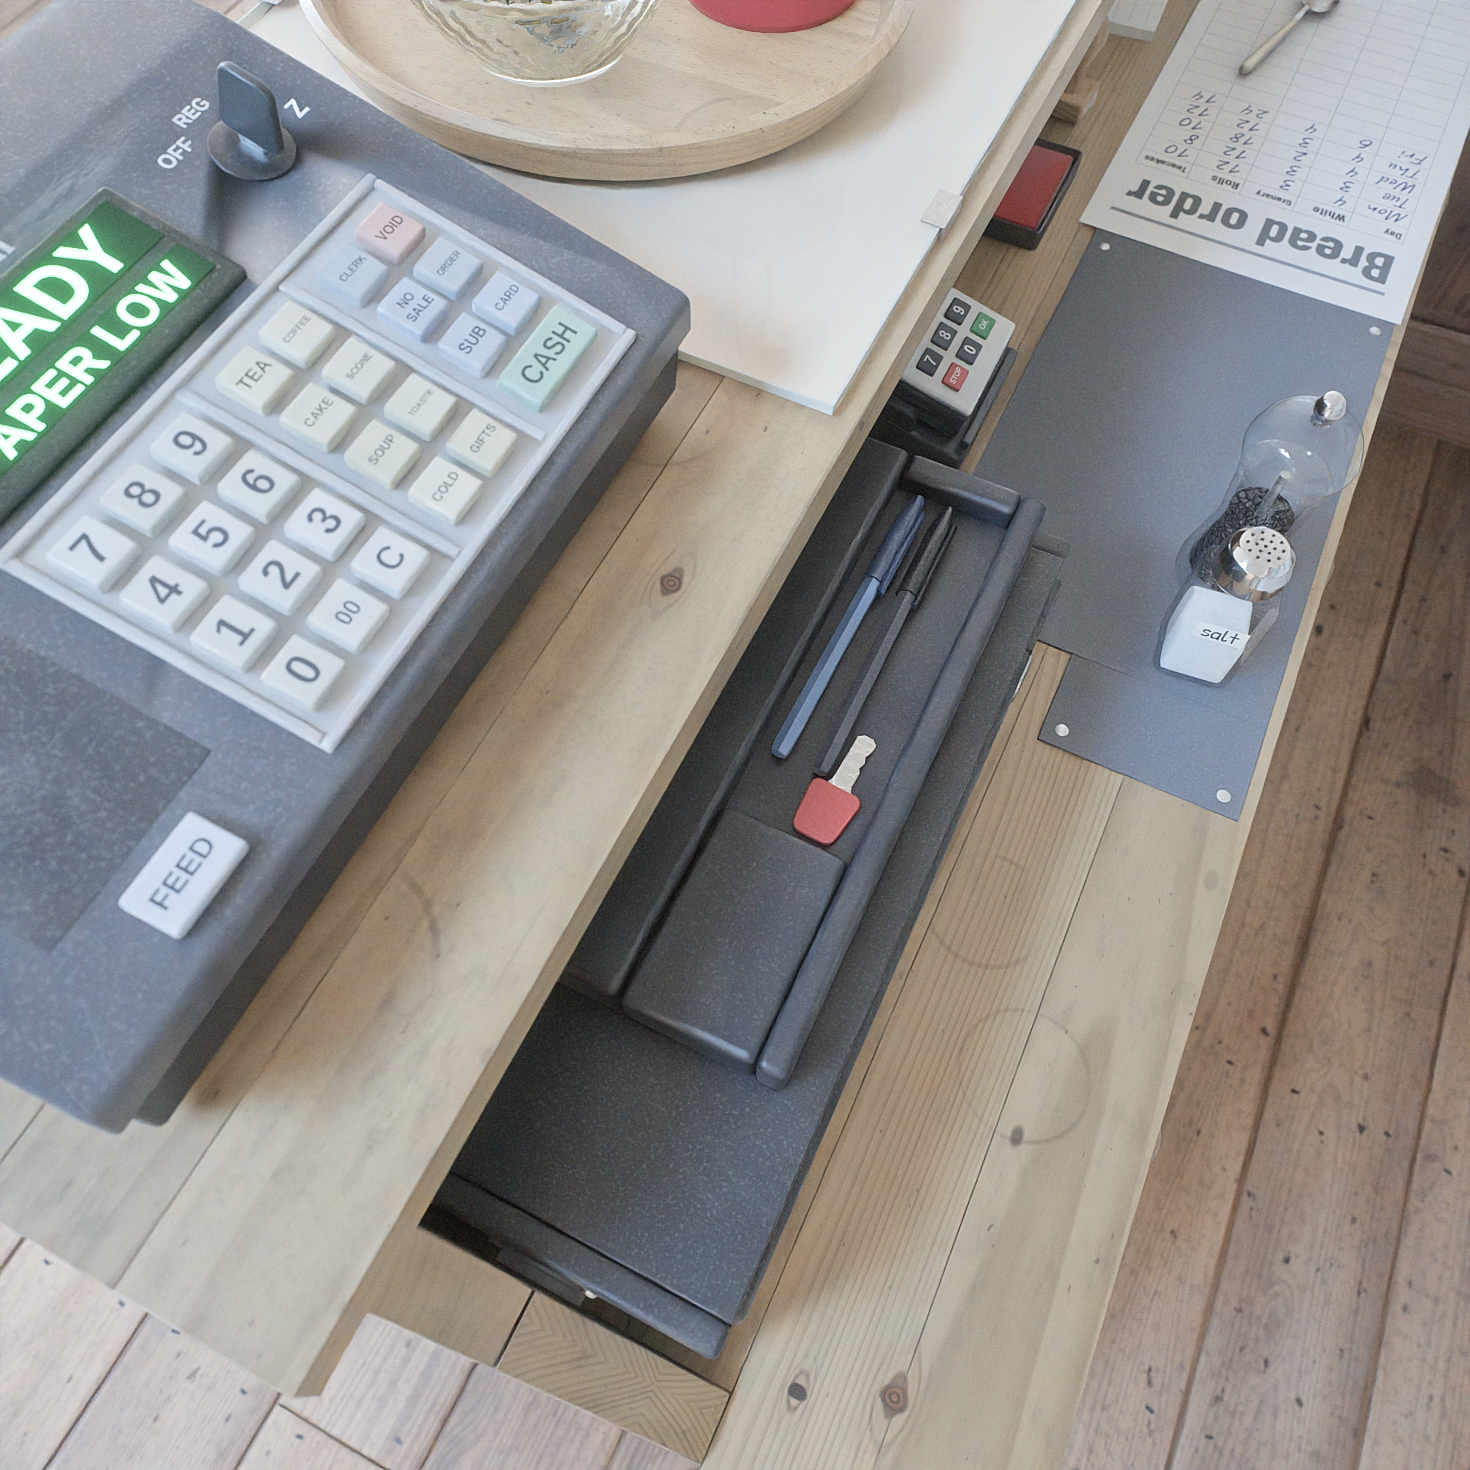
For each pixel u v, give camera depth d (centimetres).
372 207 38.6
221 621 31.9
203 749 31.2
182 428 33.6
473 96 51.6
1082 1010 53.5
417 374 36.8
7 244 35.1
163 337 34.9
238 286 36.5
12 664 30.8
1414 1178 137.6
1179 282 75.6
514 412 37.2
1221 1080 142.5
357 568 33.5
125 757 30.7
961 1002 53.6
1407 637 173.0
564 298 39.0
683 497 43.2
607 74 52.5
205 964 29.5
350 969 34.7
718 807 45.0
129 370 34.2
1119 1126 51.1
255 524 33.7
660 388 42.5
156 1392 126.2
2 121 37.0
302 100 39.6
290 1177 32.0
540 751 38.2
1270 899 153.5
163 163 37.4
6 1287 130.8
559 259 39.9
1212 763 59.3
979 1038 52.8
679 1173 40.7
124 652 31.7
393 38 53.5
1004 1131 51.0
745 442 44.5
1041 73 55.2
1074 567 64.9
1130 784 58.9
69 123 37.2
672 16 54.5
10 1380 126.6
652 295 40.4
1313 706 167.2
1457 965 149.6
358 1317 31.9
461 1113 33.1
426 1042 33.7
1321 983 148.3
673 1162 40.9
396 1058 33.5
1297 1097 141.7
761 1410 46.0
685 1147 41.1
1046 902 55.9
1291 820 158.8
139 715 31.1
